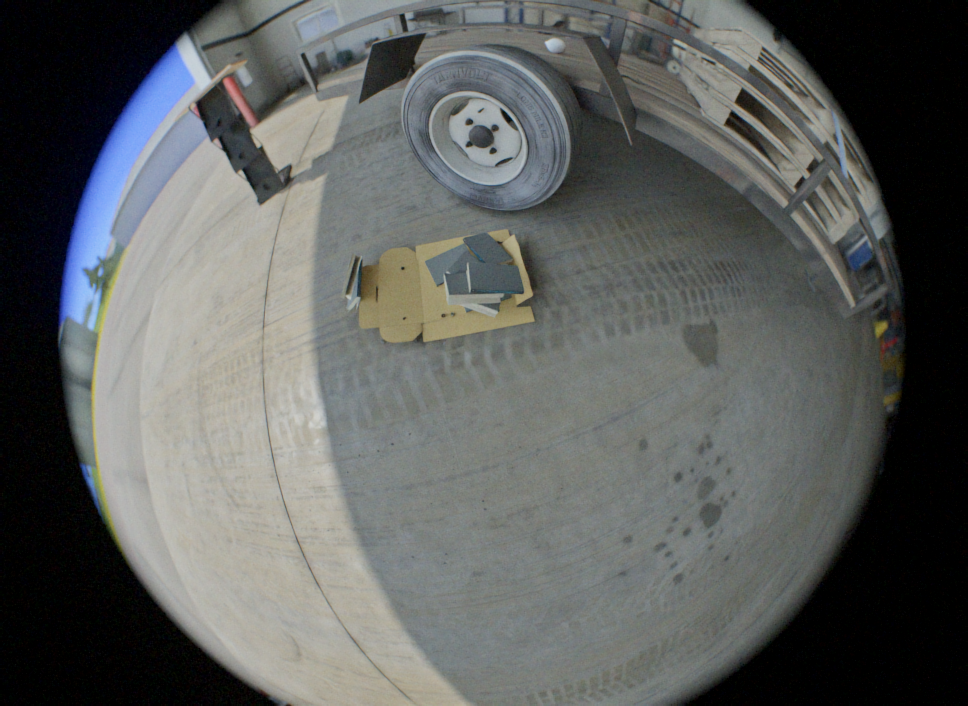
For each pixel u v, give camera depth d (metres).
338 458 0.699
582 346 0.785
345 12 1.786
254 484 0.649
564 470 0.665
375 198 1.063
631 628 0.388
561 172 0.651
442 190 1.045
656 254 0.891
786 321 0.747
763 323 0.759
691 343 0.761
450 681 0.317
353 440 0.719
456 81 0.468
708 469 0.602
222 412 0.750
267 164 1.052
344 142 1.338
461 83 0.473
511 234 0.938
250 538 0.551
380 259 0.889
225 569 0.430
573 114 0.503
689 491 0.587
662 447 0.656
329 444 0.714
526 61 0.387
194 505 0.553
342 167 1.206
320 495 0.653
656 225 0.944
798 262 0.880
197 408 0.755
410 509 0.644
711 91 0.361
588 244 0.912
